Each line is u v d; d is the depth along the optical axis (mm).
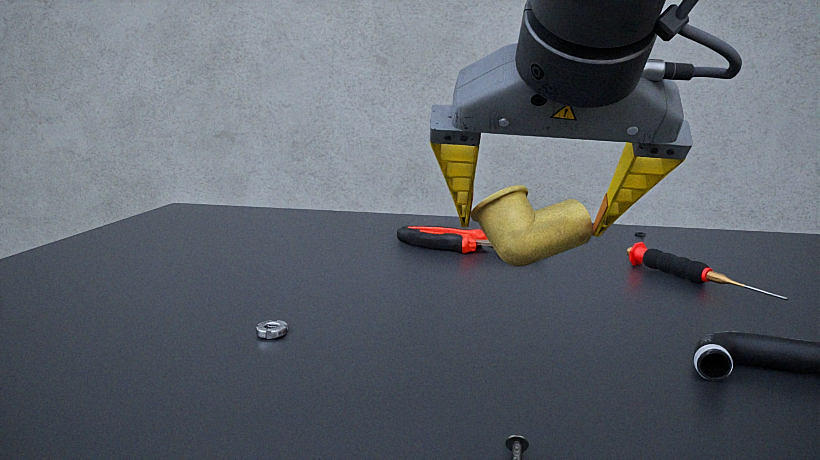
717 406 440
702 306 628
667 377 482
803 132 936
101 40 1174
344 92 1087
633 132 347
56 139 1245
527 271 740
